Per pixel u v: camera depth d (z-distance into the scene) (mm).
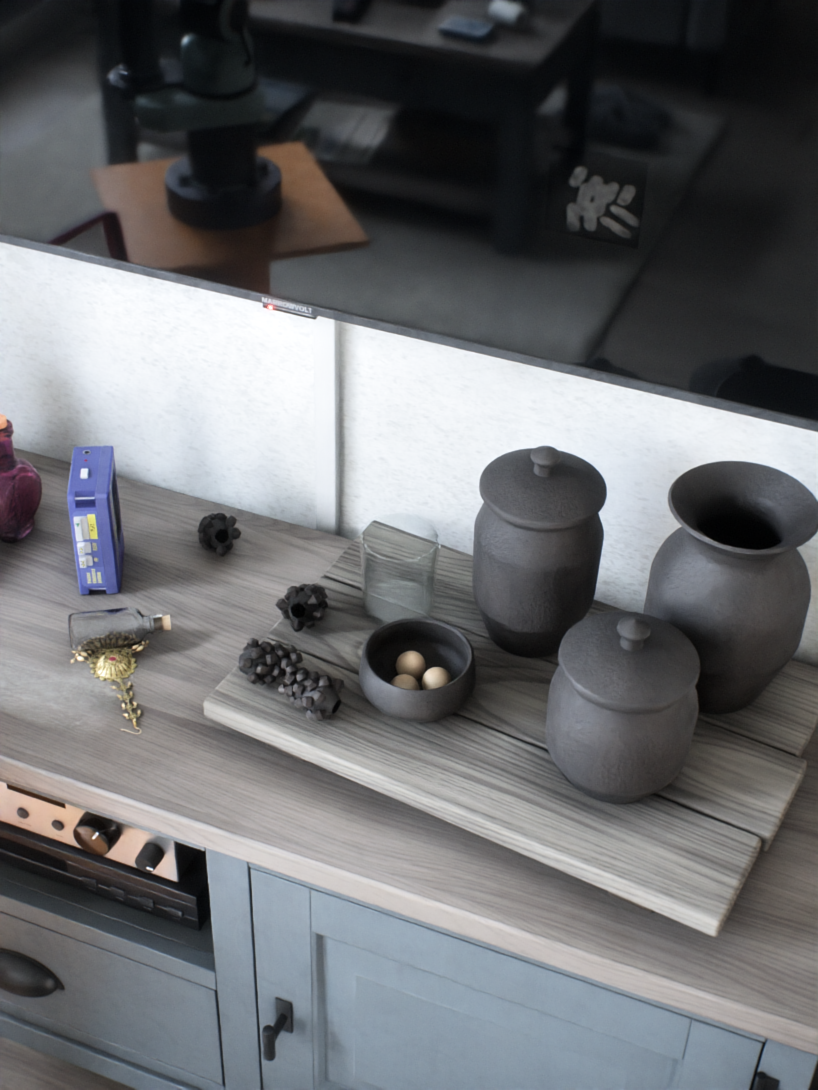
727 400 1464
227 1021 1681
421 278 1512
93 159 1576
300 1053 1663
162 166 1550
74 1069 1887
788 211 1335
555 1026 1478
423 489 1748
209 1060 1743
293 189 1508
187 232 1585
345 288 1552
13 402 1911
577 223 1416
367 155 1457
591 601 1550
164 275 1627
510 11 1325
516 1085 1550
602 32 1306
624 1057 1463
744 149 1318
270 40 1425
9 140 1602
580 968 1368
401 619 1524
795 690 1547
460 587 1655
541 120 1372
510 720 1506
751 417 1538
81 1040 1826
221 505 1829
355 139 1452
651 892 1352
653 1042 1427
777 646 1438
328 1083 1690
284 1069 1694
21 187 1632
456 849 1442
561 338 1492
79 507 1627
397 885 1408
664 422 1579
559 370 1513
